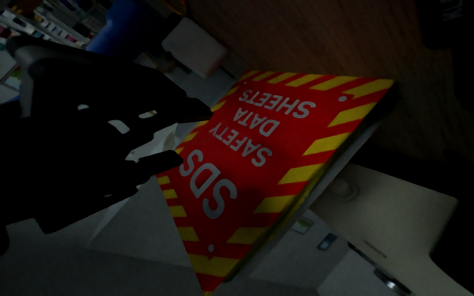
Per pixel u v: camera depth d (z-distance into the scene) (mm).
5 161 63
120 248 3030
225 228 190
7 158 63
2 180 67
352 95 189
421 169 275
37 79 52
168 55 304
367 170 328
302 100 226
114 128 100
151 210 3033
